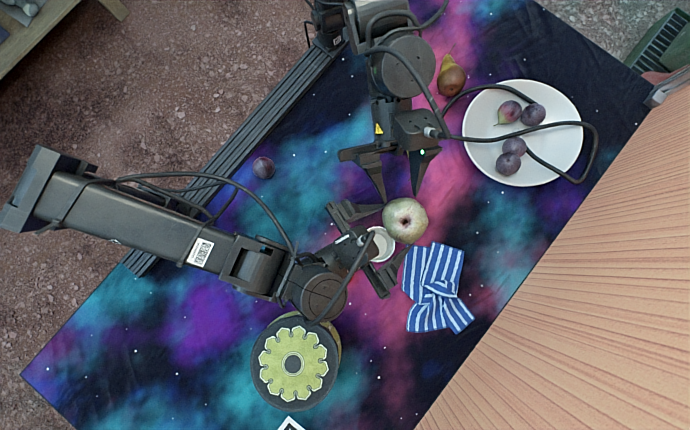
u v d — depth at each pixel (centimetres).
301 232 76.6
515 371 56.3
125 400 72.3
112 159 158.3
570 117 75.0
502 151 75.4
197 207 41.0
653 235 50.7
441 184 77.9
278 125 79.6
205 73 163.6
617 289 49.4
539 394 48.2
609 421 36.9
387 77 34.4
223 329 74.1
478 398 59.8
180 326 74.2
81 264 152.6
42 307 150.5
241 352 73.5
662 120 72.1
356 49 39.3
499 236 76.4
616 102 80.2
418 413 71.9
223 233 38.4
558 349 51.2
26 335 149.0
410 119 37.3
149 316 74.4
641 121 79.6
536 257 75.8
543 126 74.5
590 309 51.3
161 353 73.5
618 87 80.6
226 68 163.9
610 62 81.4
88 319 74.4
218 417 71.9
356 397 72.3
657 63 162.9
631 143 76.9
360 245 38.3
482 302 74.7
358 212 48.5
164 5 167.8
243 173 78.3
